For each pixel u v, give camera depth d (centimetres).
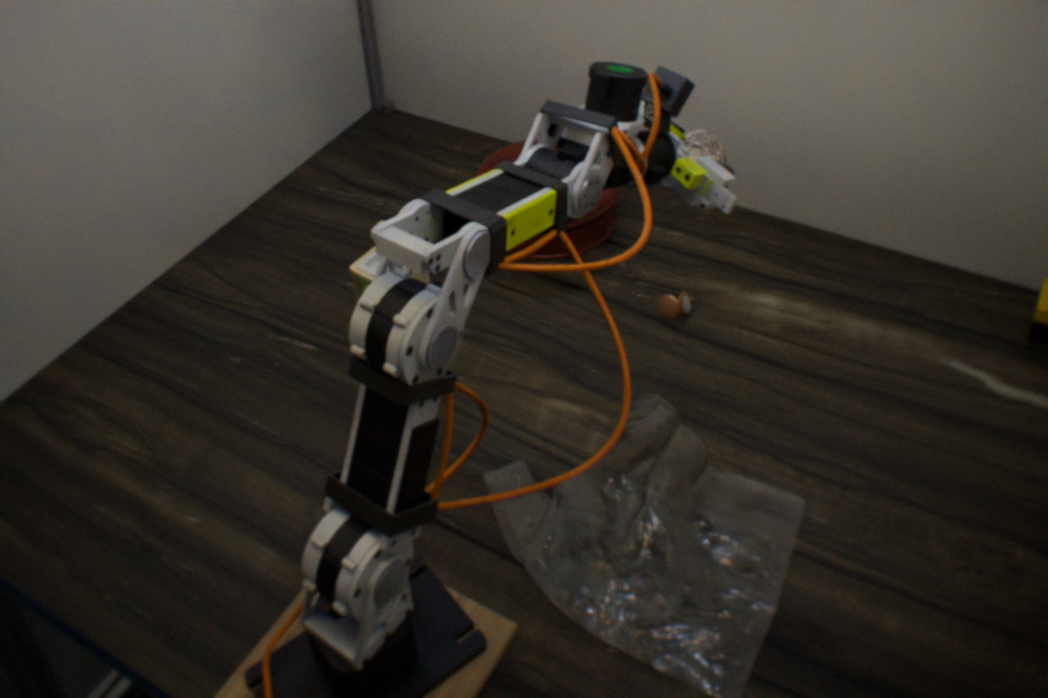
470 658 103.5
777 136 152.7
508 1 166.3
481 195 96.8
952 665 101.2
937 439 123.9
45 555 118.4
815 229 157.1
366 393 94.1
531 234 97.3
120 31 140.0
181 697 103.7
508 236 93.9
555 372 136.3
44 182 135.7
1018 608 105.5
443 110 186.8
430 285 89.9
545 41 166.4
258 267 158.0
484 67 176.2
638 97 108.5
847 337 138.4
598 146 102.4
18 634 143.9
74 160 138.9
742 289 147.2
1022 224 139.7
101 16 136.7
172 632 109.7
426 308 87.8
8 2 124.7
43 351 142.6
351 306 149.4
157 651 108.0
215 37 155.2
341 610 93.0
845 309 142.8
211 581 114.4
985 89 133.2
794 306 143.8
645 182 114.0
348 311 148.6
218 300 152.4
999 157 136.7
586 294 148.3
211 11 153.2
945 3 130.3
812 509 117.1
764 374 134.0
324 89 180.6
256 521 120.5
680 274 150.6
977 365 133.0
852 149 147.4
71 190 139.7
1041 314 133.2
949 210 144.4
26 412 136.8
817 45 142.2
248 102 164.8
